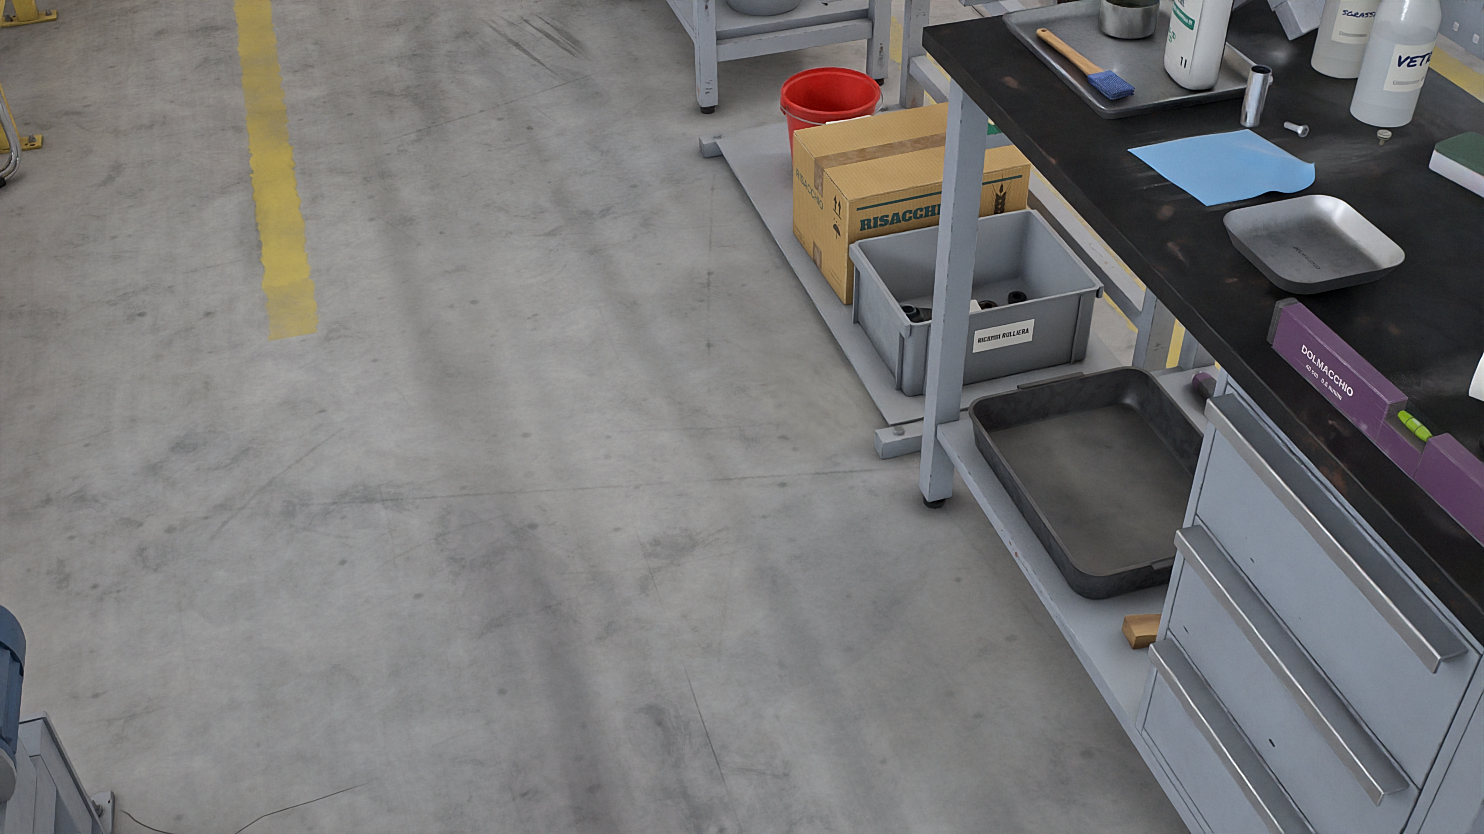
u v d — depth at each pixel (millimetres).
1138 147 1805
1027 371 2824
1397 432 1337
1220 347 1506
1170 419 2397
